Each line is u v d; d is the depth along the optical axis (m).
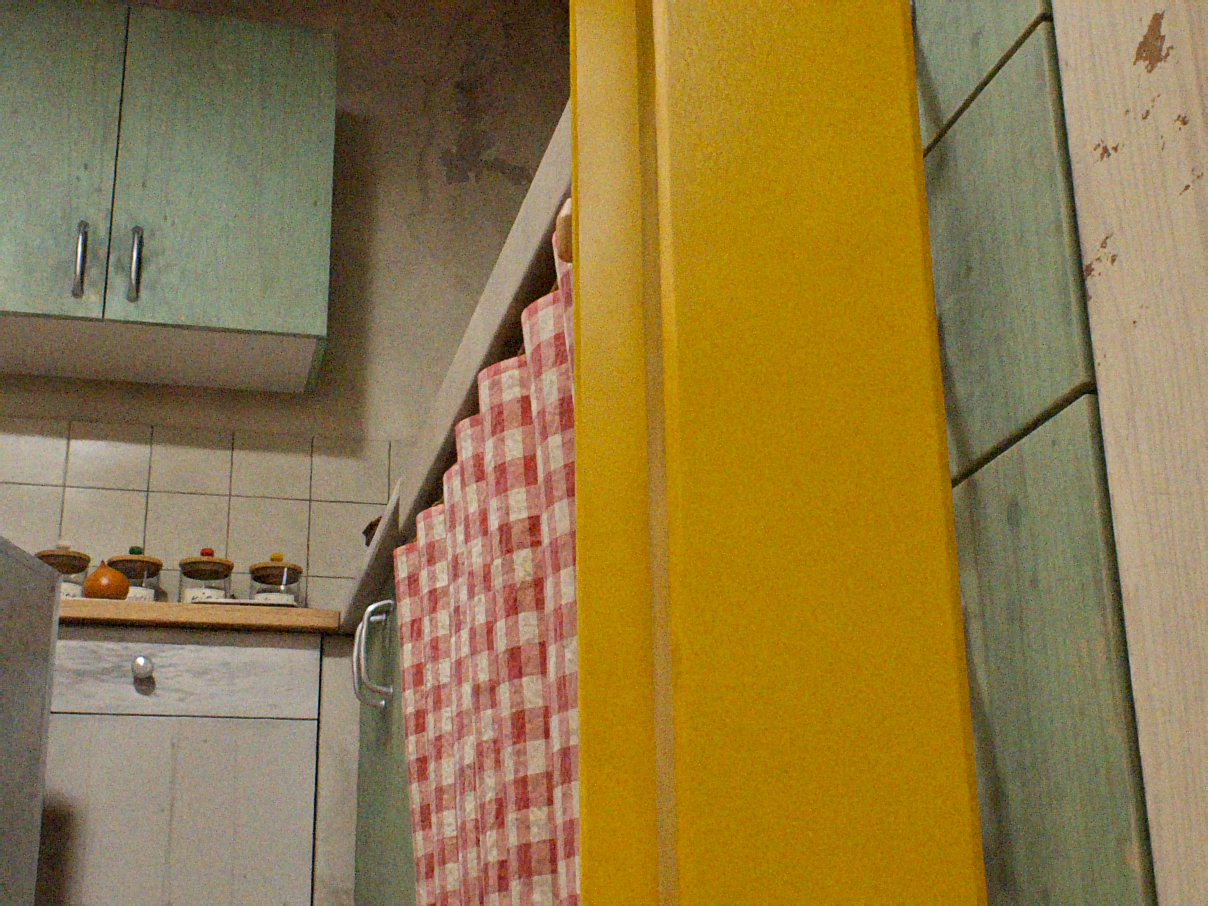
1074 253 0.630
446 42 3.787
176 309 3.123
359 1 3.768
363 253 3.577
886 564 0.209
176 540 3.280
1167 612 0.553
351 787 2.819
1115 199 0.601
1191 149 0.557
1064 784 0.608
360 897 2.633
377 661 2.618
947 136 0.739
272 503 3.349
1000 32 0.696
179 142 3.230
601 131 0.648
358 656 2.524
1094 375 0.615
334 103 3.335
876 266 0.222
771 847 0.198
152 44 3.282
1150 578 0.563
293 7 3.724
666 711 0.214
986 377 0.688
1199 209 0.550
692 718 0.202
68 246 3.112
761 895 0.196
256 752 2.790
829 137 0.228
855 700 0.204
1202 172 0.550
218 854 2.726
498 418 1.455
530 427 1.438
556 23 3.873
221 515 3.317
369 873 2.543
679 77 0.230
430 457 1.951
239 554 3.301
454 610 1.698
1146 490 0.569
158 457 3.324
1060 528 0.623
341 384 3.474
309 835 2.769
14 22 3.227
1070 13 0.641
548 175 1.397
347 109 3.675
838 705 0.203
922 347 0.219
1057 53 0.659
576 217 0.636
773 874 0.197
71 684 2.755
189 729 2.777
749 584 0.208
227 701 2.805
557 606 1.281
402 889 2.198
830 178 0.226
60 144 3.171
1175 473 0.553
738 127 0.228
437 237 3.630
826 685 0.204
